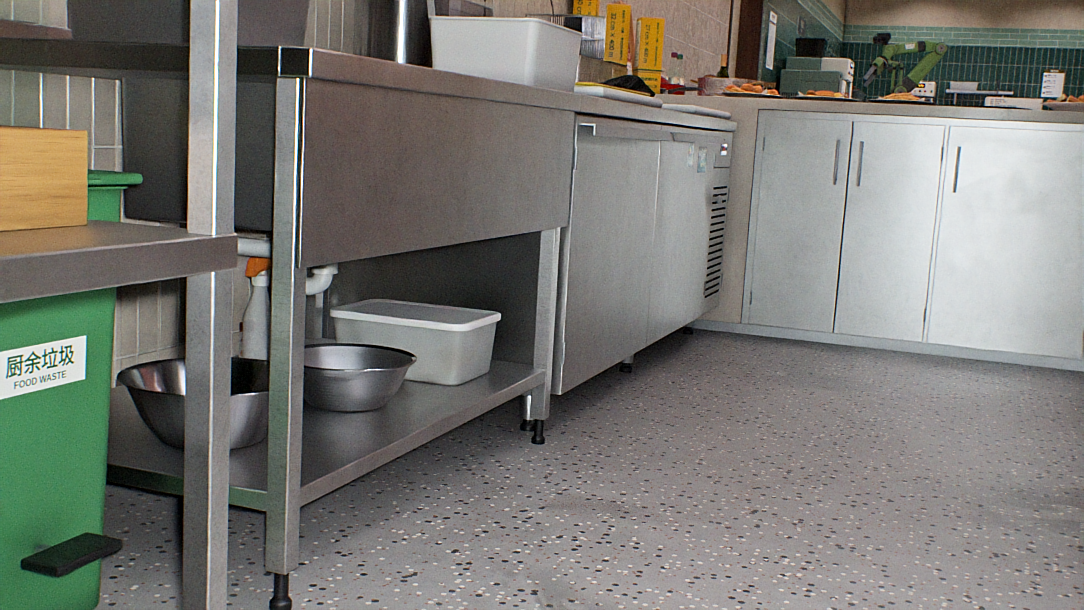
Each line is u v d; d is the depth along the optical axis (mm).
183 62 1626
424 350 2541
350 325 2903
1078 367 4111
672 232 3602
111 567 1830
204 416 1115
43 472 1532
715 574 1949
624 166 3031
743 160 4385
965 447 2916
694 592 1865
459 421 2233
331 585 1809
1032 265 4059
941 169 4145
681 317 3843
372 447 1941
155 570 1828
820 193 4280
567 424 2916
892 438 2966
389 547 1987
